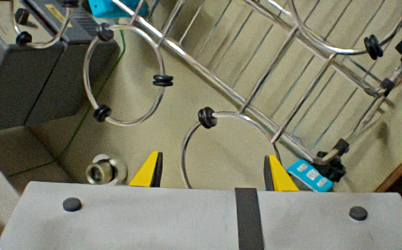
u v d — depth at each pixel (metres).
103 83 0.880
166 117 0.832
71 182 0.953
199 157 0.814
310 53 0.701
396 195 0.167
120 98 0.871
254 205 0.160
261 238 0.144
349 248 0.143
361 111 0.679
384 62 0.653
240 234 0.146
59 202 0.159
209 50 0.776
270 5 0.718
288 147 0.739
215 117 0.420
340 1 0.669
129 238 0.145
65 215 0.153
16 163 0.901
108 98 0.884
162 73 0.438
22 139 0.961
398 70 0.446
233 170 0.788
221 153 0.793
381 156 0.674
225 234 0.148
